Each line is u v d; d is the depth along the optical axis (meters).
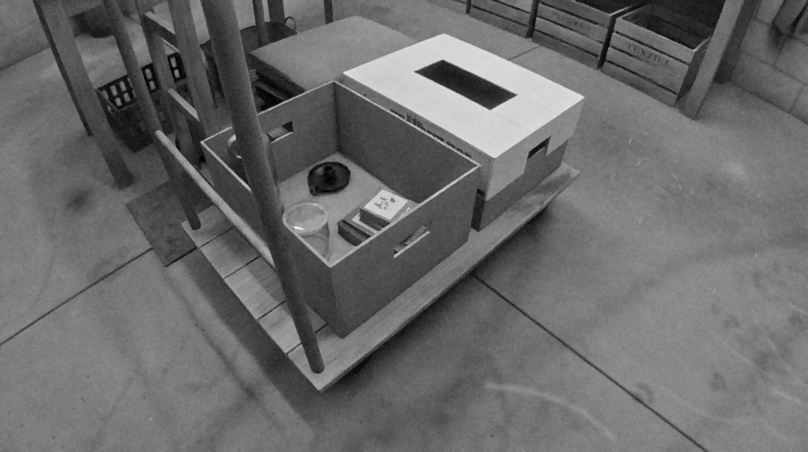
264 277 1.016
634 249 1.331
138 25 2.538
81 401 0.941
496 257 1.300
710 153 1.711
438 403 1.001
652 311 1.174
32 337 1.045
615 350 1.093
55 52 1.408
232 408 0.970
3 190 1.458
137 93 0.811
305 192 1.202
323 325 0.937
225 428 0.936
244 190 0.891
